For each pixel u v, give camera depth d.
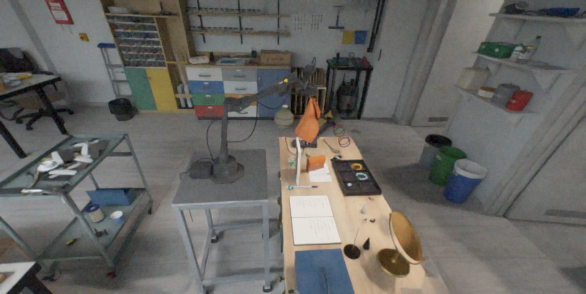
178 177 2.784
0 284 1.029
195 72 3.516
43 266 1.723
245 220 2.286
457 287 1.822
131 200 2.115
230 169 1.334
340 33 3.862
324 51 4.002
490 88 2.262
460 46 3.314
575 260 2.056
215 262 1.934
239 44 3.892
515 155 2.139
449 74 3.520
